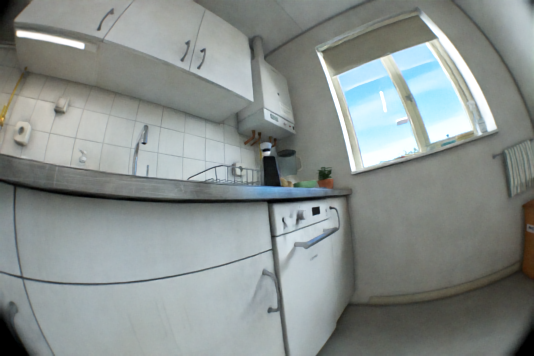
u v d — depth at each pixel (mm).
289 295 464
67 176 133
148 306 195
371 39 1194
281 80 1496
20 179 62
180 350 190
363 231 1071
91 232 167
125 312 158
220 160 1124
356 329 678
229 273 351
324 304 614
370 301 900
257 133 1361
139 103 750
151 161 764
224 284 331
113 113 627
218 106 991
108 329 116
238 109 1055
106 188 182
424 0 730
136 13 456
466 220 607
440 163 787
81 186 150
